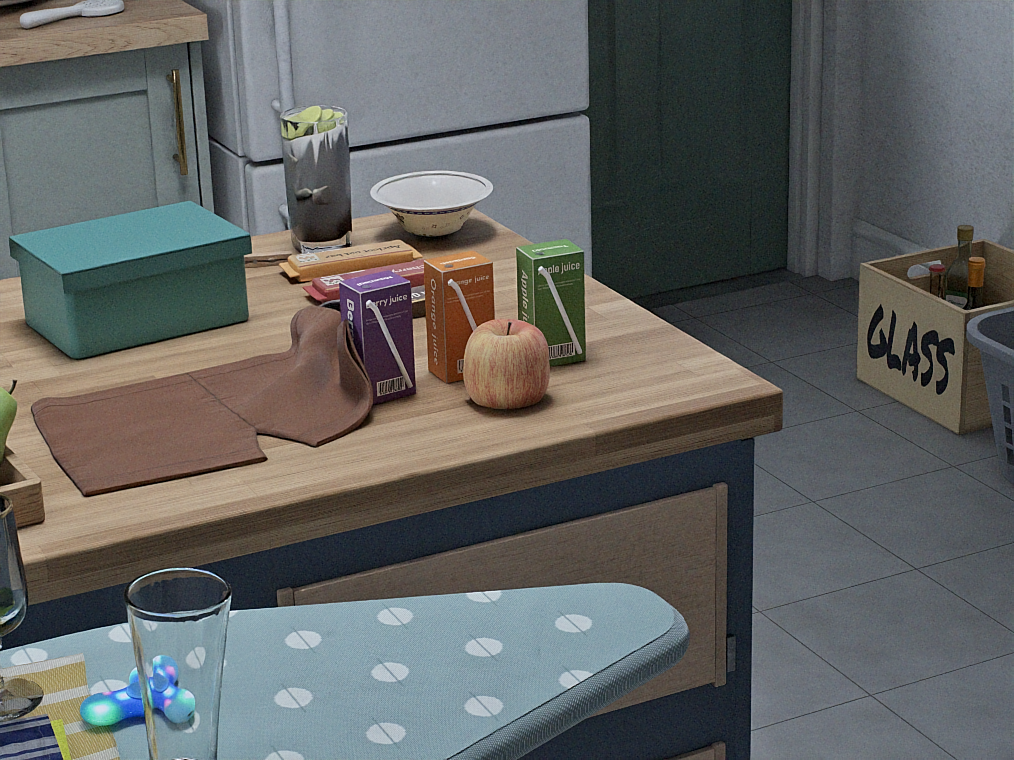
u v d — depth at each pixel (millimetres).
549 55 3636
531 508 1857
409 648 1583
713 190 4849
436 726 1481
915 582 3571
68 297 2028
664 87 4727
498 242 2341
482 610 1633
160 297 2077
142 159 3511
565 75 3661
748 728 2045
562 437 1853
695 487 1928
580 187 3743
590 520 1881
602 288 2197
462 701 1511
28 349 2083
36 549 1681
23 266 2110
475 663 1560
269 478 1792
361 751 1455
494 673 1546
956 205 4584
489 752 1461
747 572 1985
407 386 1943
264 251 2336
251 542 1746
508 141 3653
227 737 1476
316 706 1511
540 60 3631
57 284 2027
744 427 1931
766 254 4969
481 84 3597
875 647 3375
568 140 3703
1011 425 3849
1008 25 4323
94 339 2053
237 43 3419
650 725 1991
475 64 3580
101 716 1483
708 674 1995
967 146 4513
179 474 1794
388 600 1653
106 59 3425
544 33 3619
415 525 1811
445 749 1454
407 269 2212
